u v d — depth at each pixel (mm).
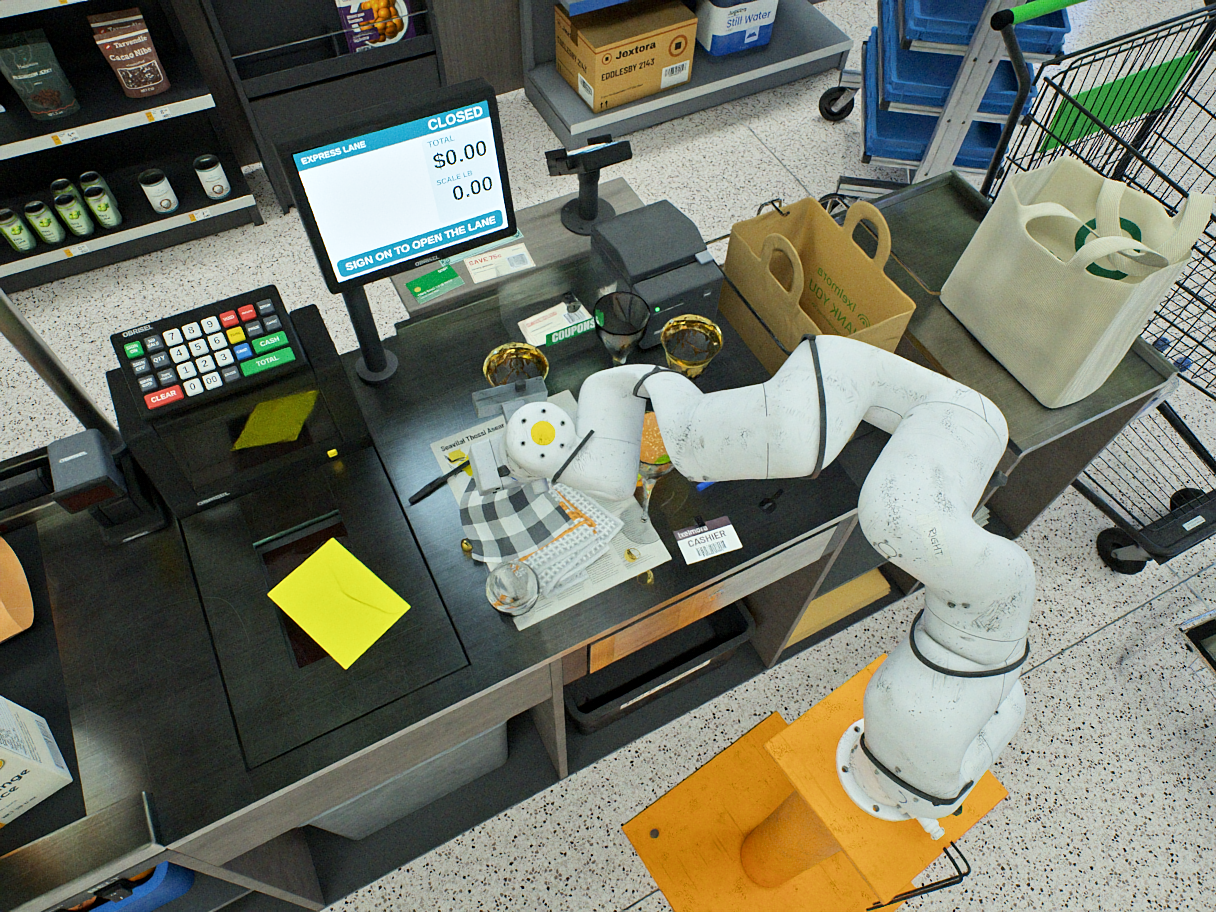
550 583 1149
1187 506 2078
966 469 662
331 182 1042
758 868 1641
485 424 1316
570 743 1775
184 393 1065
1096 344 1368
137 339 1066
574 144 2970
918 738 719
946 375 1558
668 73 2974
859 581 1955
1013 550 650
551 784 1731
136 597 1147
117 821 972
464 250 1196
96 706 1067
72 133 2285
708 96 3109
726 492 1259
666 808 1808
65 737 1046
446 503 1238
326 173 1032
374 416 1320
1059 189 1479
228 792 1015
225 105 2737
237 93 2466
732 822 1797
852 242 1501
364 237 1110
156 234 2635
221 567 1175
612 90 2905
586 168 1333
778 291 1449
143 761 1032
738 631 1782
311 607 1144
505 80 3149
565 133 2967
